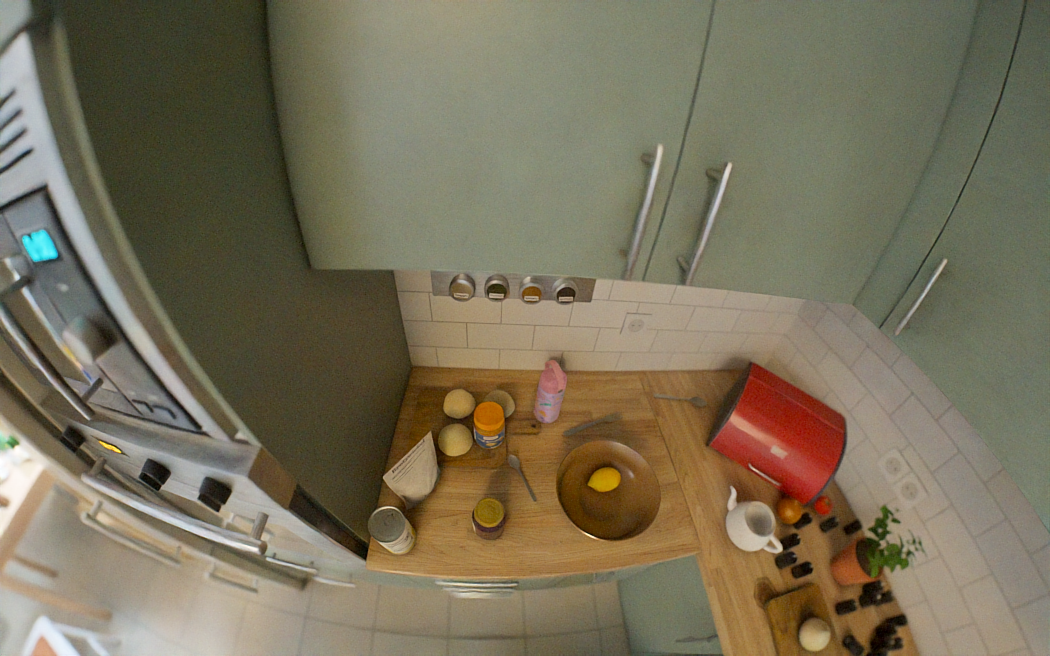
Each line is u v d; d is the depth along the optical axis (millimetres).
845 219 375
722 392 1009
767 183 346
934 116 245
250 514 344
